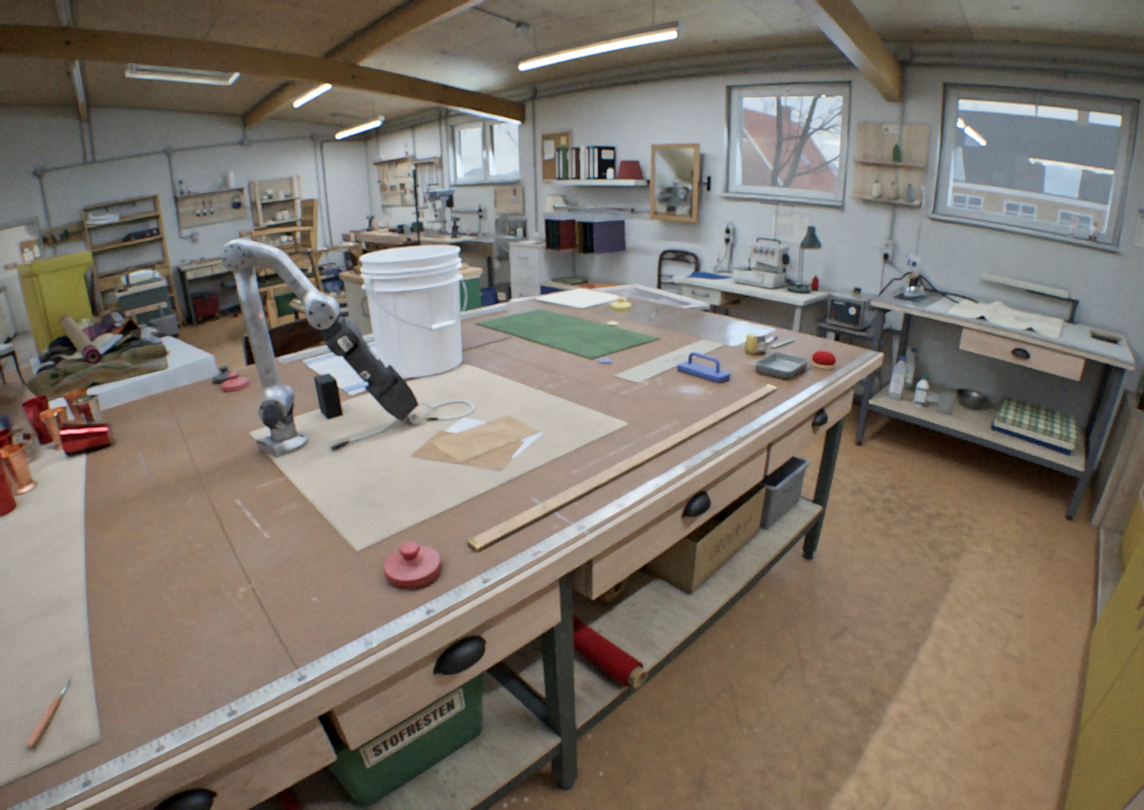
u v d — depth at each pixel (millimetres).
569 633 1124
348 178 7931
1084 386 2659
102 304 5690
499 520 977
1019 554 2170
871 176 3236
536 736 1239
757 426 1320
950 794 1233
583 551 924
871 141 3152
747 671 1733
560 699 1181
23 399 4251
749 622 1942
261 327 1116
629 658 1379
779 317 4096
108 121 5282
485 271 6616
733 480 1357
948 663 1670
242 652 667
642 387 1562
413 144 6905
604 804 1323
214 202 6621
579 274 5496
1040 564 2090
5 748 456
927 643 1767
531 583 854
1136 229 2202
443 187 6727
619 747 1490
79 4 2466
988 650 1695
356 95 5722
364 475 1119
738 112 3811
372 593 795
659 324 2193
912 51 2760
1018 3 1936
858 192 3337
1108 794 838
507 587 818
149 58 2914
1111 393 2083
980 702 1500
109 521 931
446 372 1696
